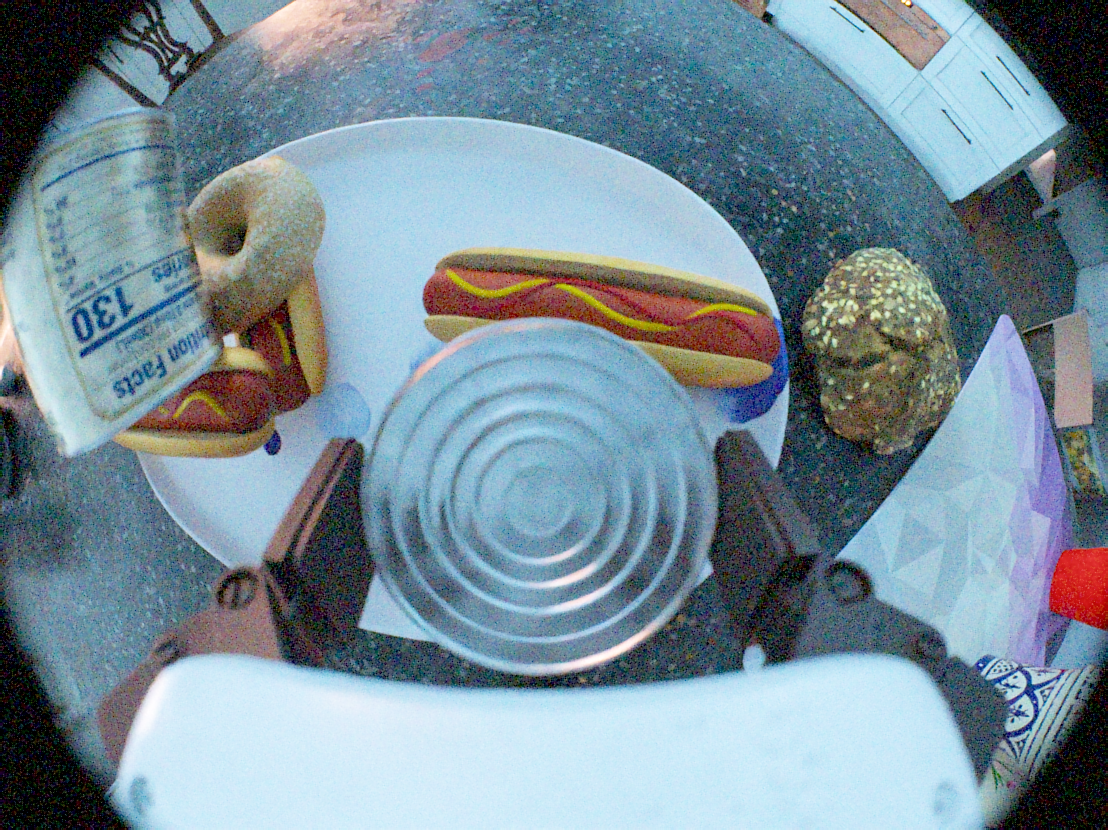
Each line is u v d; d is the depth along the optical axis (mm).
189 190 196
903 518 189
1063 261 1378
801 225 207
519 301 156
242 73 209
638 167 184
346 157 192
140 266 73
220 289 128
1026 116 592
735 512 85
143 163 64
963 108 847
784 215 207
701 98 215
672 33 223
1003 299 215
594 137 207
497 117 206
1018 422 201
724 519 91
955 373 174
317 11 219
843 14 967
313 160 190
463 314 159
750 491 78
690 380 165
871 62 1070
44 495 165
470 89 209
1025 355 208
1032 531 193
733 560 85
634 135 208
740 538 82
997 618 185
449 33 214
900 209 215
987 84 662
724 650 181
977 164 974
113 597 164
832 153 216
